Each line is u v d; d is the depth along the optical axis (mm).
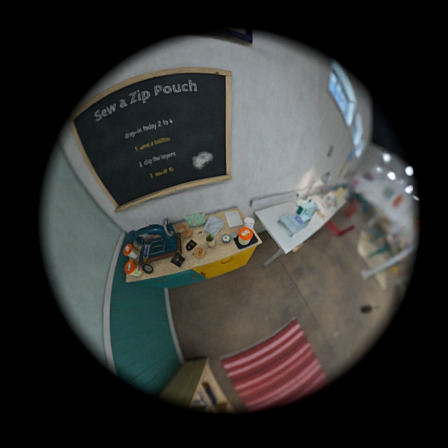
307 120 485
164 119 289
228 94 282
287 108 398
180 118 323
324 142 726
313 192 1571
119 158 294
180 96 227
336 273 1052
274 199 1181
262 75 194
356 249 1276
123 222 585
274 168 851
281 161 809
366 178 2108
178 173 565
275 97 327
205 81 196
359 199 2753
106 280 291
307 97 295
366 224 1922
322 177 878
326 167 1169
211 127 425
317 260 1320
